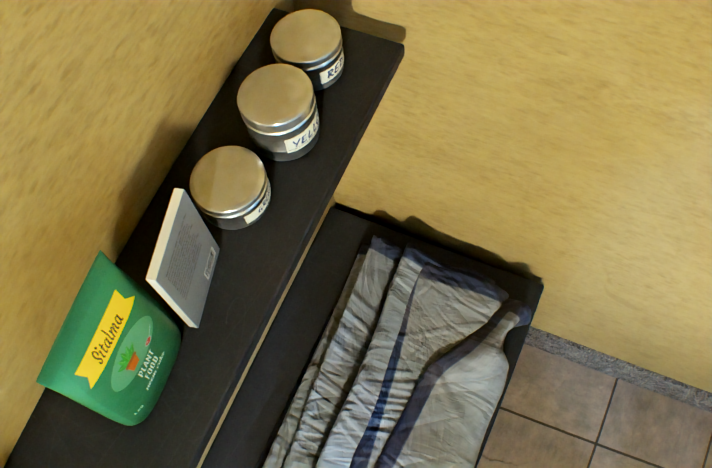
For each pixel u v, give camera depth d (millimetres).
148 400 714
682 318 1379
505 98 1020
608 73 877
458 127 1140
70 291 752
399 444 1269
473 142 1159
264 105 794
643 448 1728
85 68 646
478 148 1169
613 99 916
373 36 935
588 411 1783
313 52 846
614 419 1767
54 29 585
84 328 611
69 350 600
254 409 1403
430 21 941
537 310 1668
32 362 722
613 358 1719
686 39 765
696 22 736
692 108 859
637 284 1339
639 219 1139
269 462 1306
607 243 1254
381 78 904
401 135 1237
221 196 787
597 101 934
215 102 907
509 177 1206
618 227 1190
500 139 1118
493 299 1371
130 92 732
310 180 847
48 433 735
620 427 1757
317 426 1305
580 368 1834
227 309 784
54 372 587
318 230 1569
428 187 1363
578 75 907
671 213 1082
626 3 762
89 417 740
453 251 1522
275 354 1450
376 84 900
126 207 805
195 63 836
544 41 879
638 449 1728
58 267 716
